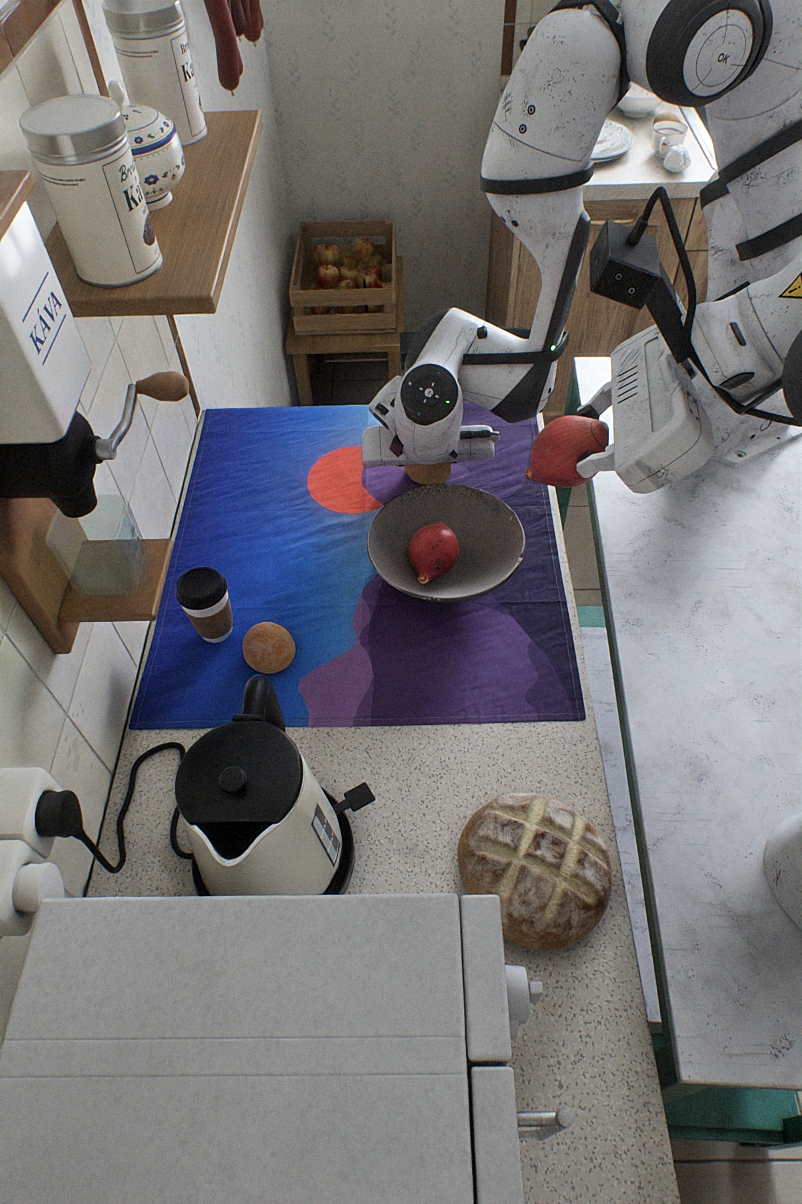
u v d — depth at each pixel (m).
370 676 1.031
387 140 2.335
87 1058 0.534
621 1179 0.700
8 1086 0.526
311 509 1.223
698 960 0.776
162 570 0.808
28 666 0.757
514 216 0.839
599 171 1.894
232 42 1.159
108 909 0.595
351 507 1.223
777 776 0.892
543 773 0.941
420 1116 0.509
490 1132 0.504
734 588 1.059
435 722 0.987
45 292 0.571
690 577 1.073
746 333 0.632
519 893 0.782
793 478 1.184
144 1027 0.545
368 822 0.910
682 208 1.919
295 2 2.065
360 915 0.587
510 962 0.813
